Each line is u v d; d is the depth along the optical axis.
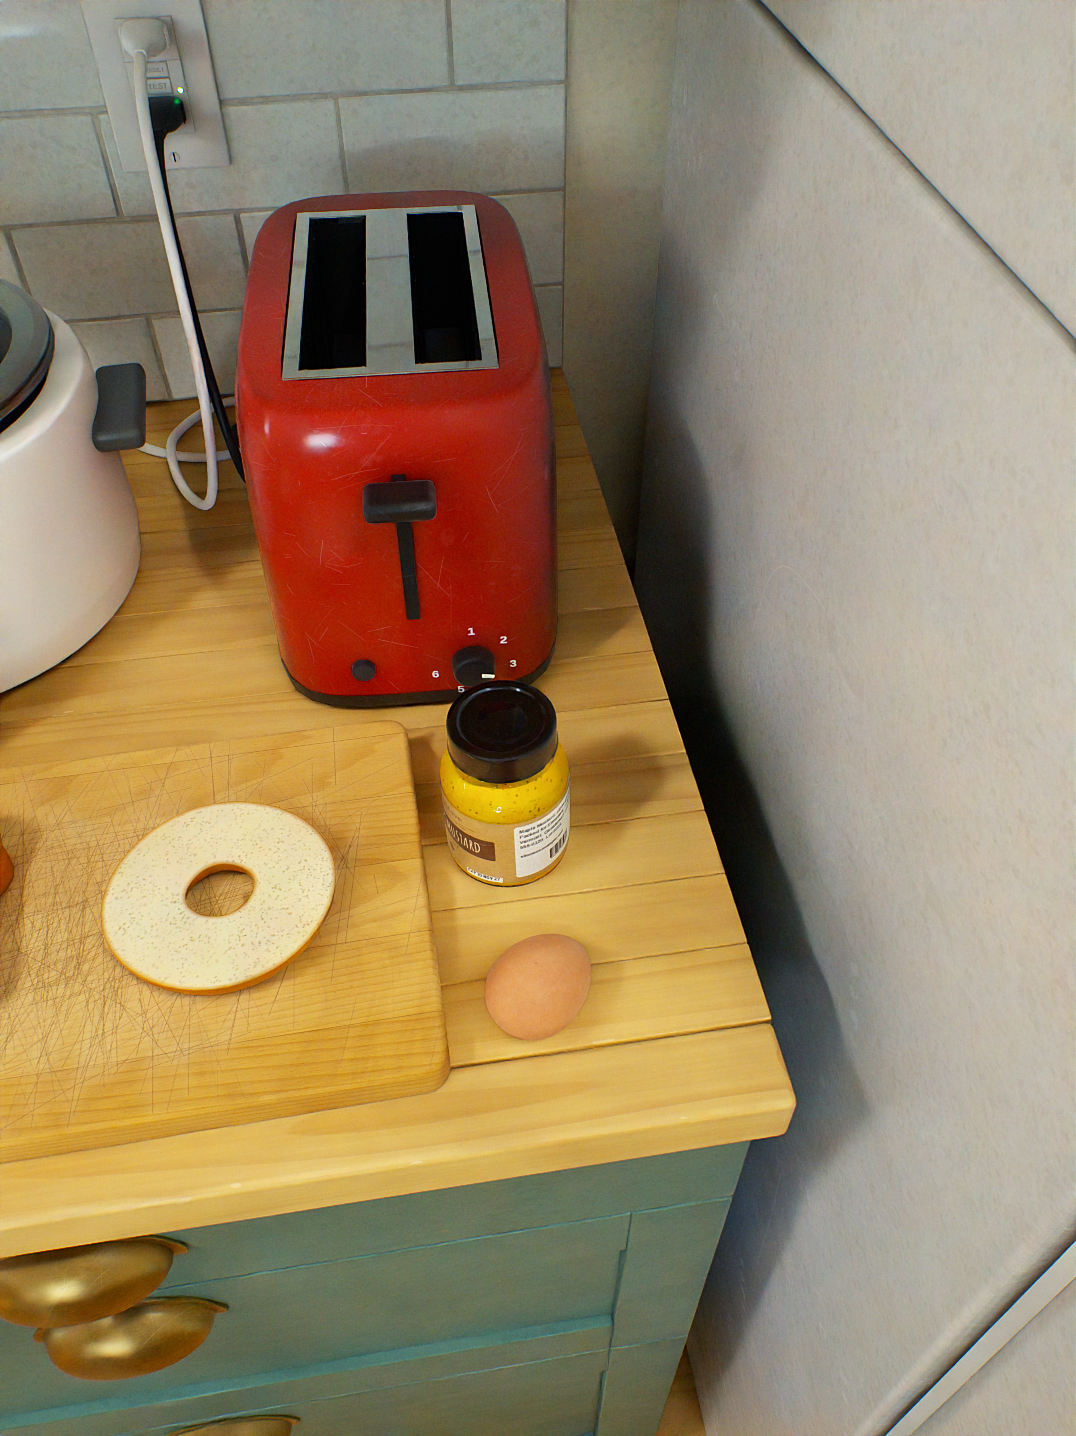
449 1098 0.503
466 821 0.541
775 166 0.568
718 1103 0.501
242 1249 0.586
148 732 0.650
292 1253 0.601
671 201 0.764
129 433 0.632
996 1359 0.478
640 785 0.623
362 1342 0.757
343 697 0.647
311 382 0.546
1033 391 0.366
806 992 0.670
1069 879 0.378
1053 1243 0.429
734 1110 0.499
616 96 0.777
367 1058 0.494
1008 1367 0.464
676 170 0.743
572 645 0.698
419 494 0.531
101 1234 0.487
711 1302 1.059
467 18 0.722
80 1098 0.482
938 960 0.486
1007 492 0.388
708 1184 0.622
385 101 0.749
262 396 0.539
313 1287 0.644
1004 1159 0.447
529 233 0.828
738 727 0.749
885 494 0.485
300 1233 0.583
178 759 0.610
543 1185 0.586
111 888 0.534
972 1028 0.461
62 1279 0.538
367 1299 0.696
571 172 0.809
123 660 0.691
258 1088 0.485
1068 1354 0.414
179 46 0.704
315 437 0.534
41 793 0.595
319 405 0.533
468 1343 0.782
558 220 0.824
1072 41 0.326
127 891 0.533
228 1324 0.690
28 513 0.598
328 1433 0.916
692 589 0.827
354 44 0.723
